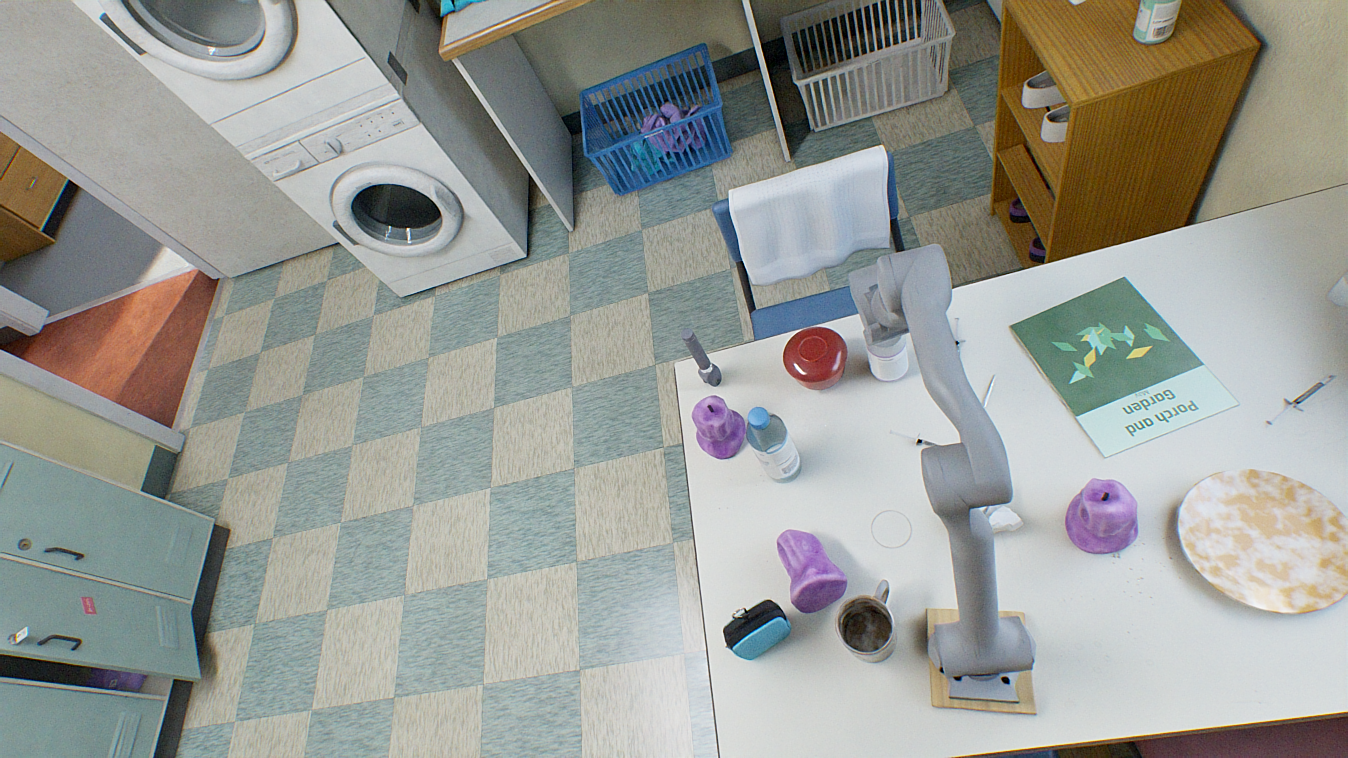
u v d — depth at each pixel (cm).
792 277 165.8
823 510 118.7
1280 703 87.0
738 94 289.8
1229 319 111.1
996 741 95.0
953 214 226.3
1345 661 86.8
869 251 230.4
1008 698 93.1
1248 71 138.7
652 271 258.4
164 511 241.2
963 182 231.0
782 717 105.4
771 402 132.0
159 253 391.5
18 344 396.4
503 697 199.1
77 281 408.9
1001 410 116.6
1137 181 157.8
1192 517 98.6
